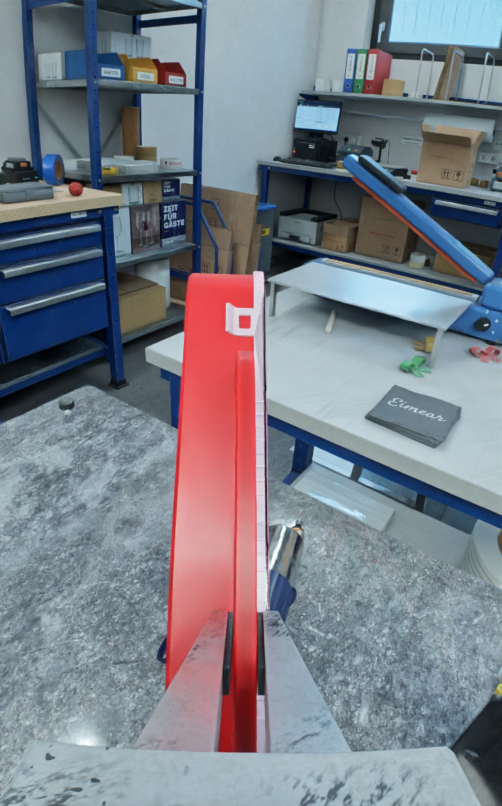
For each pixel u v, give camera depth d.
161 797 0.059
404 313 0.789
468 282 3.349
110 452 0.686
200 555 0.176
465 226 3.786
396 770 0.065
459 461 0.568
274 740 0.098
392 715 0.395
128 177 2.175
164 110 2.825
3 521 0.554
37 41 2.055
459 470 0.553
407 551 0.565
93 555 0.525
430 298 0.871
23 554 0.516
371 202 3.591
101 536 0.550
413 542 1.167
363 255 3.790
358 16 3.603
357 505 1.226
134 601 0.479
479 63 3.384
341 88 3.744
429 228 0.899
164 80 2.207
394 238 3.604
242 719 0.129
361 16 3.591
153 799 0.059
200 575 0.173
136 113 2.519
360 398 0.682
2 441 0.686
